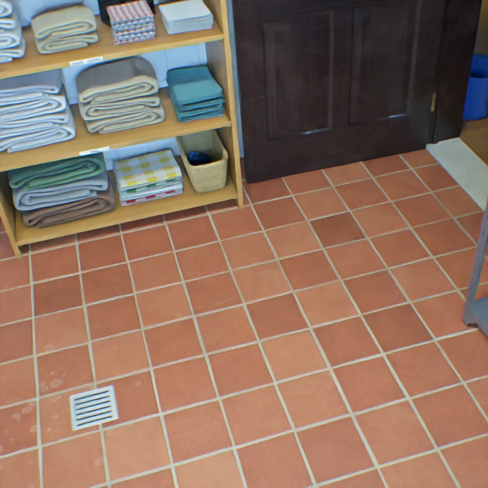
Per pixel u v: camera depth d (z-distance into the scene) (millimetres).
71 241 3035
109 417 2309
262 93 2980
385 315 2574
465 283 2675
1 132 2694
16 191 2886
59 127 2751
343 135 3227
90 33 2562
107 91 2716
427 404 2258
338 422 2226
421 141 3362
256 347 2494
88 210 2994
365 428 2202
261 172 3248
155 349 2518
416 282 2697
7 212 2866
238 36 2787
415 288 2672
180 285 2772
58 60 2495
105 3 2802
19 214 3064
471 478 2047
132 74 2751
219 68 2819
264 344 2503
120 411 2316
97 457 2185
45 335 2609
